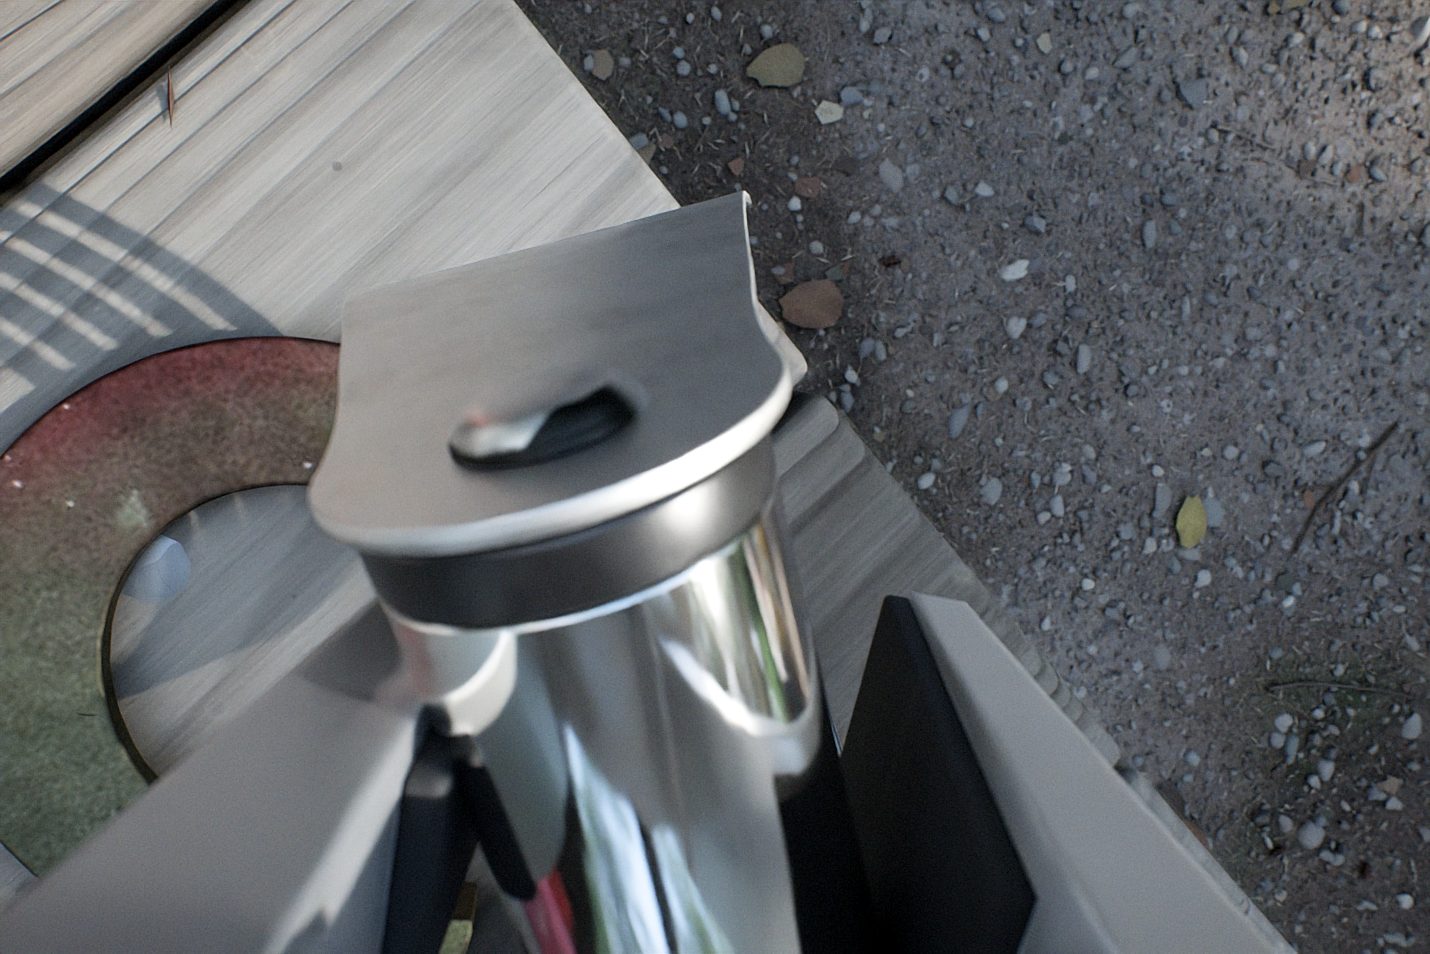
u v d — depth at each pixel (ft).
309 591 0.678
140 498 0.625
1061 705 0.821
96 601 0.626
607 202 0.684
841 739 0.782
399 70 0.644
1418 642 4.155
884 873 0.209
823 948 0.169
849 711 0.780
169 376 0.622
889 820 0.212
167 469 0.626
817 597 0.761
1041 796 0.164
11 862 0.663
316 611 0.681
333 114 0.639
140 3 0.609
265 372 0.630
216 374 0.626
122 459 0.621
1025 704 0.199
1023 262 3.549
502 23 0.653
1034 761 0.176
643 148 3.206
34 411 0.627
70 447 0.617
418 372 0.208
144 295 0.631
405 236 0.659
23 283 0.616
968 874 0.164
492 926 0.741
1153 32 3.526
